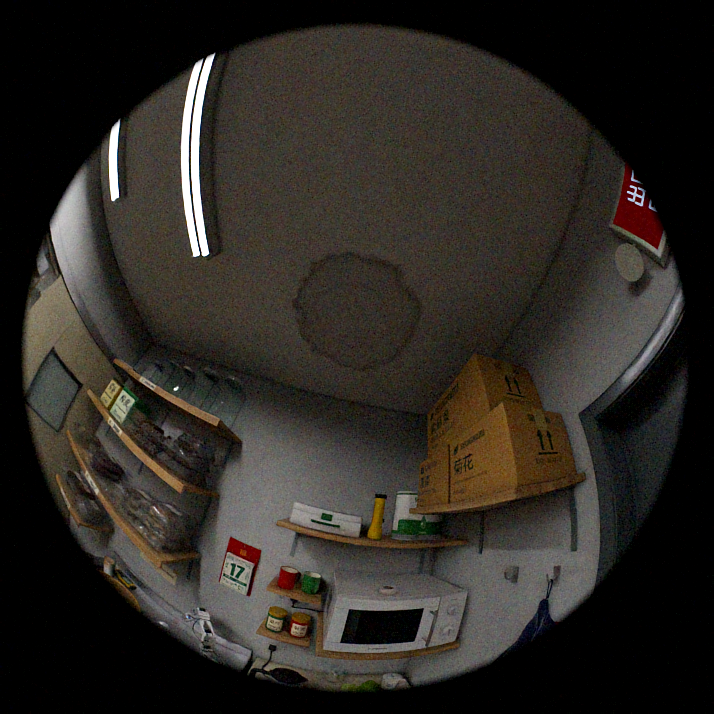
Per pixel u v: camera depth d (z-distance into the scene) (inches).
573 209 9.82
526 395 16.67
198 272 27.82
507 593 6.74
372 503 32.49
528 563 7.78
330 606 12.38
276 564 21.20
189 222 18.06
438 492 18.40
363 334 32.62
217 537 21.67
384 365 37.01
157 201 16.29
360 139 12.66
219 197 18.01
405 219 18.95
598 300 9.43
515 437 11.09
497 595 7.61
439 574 19.86
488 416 14.52
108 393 24.27
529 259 17.53
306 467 36.02
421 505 21.10
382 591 13.85
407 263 22.89
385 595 13.00
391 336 31.85
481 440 14.42
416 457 40.03
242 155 13.76
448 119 8.78
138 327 41.52
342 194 17.88
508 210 14.44
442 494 17.40
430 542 19.81
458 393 21.84
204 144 10.39
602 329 9.12
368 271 24.71
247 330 36.81
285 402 45.48
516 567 8.73
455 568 17.69
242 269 26.84
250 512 27.36
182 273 28.16
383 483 35.56
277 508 29.21
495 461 11.70
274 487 31.98
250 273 27.26
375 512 25.03
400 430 44.35
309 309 30.81
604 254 7.36
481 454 13.72
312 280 26.98
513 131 6.83
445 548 23.21
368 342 33.67
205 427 36.18
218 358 46.88
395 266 23.52
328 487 33.86
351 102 9.01
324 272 25.81
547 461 9.61
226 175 15.64
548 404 15.96
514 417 12.33
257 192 17.94
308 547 24.90
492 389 16.69
